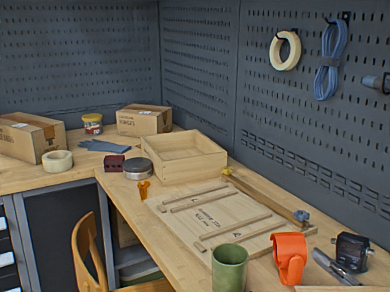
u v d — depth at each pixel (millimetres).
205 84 1644
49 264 1526
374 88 870
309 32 1074
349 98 996
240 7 1330
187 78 1782
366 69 935
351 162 1028
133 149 1658
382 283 868
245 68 1370
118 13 1829
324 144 1102
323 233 1057
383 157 938
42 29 1690
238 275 790
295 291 719
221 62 1645
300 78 1138
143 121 1753
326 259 925
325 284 864
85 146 1665
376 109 931
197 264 928
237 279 794
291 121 1207
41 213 1437
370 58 920
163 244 1005
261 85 1307
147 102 2055
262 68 1286
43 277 1532
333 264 909
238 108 1456
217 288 815
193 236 1008
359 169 1009
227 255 859
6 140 1538
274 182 1342
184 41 1741
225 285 799
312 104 1221
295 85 1273
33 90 1757
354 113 990
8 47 1649
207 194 1231
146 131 1767
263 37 1252
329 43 988
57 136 1542
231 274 785
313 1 1041
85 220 1358
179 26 1757
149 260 2080
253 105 1368
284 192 1286
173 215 1108
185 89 1821
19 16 1630
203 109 1701
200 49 1627
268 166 1356
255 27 1279
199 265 925
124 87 1968
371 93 935
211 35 1532
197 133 1586
